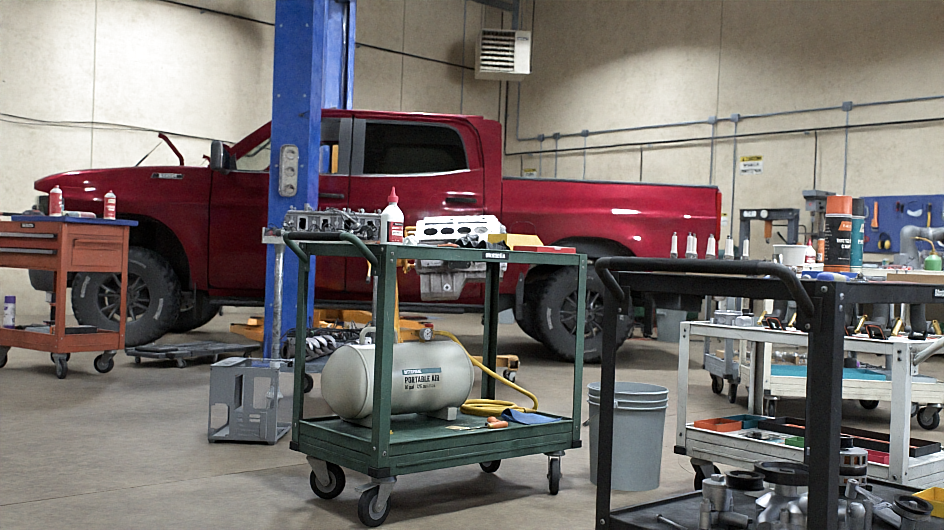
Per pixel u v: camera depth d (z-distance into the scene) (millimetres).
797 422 3517
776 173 11942
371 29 13859
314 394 5511
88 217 6051
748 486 1934
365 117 7836
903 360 2777
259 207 7561
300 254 3115
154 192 7528
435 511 3066
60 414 4573
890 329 2891
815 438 1746
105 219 5917
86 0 11162
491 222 6319
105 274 7532
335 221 4736
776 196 11933
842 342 1746
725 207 12487
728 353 5721
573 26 14623
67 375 5939
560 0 14847
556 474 3308
